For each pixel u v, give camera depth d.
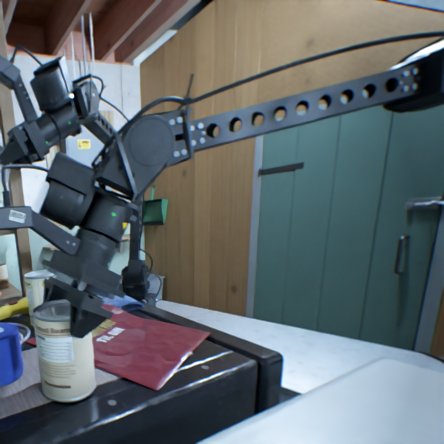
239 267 1.755
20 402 0.365
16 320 0.676
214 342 0.490
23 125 0.481
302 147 1.356
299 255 1.445
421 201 1.049
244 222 1.678
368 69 1.116
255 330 0.825
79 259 0.326
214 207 1.844
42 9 1.909
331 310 1.360
